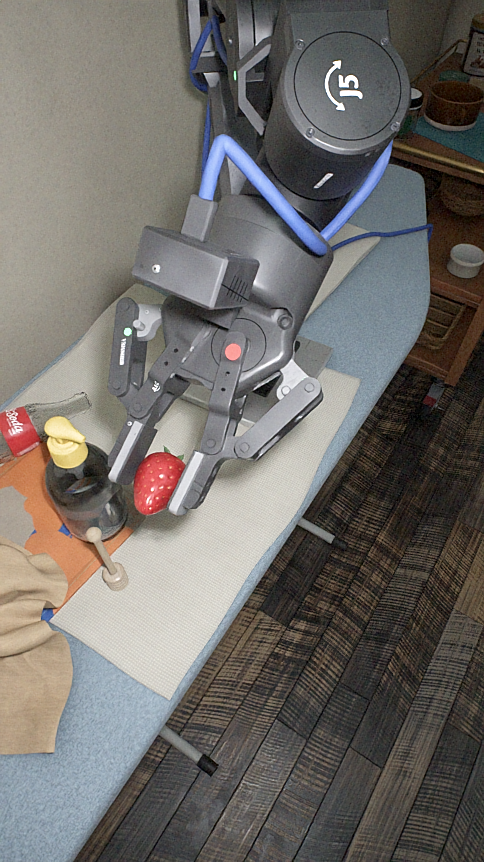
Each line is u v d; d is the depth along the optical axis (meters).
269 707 1.253
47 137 0.621
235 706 1.253
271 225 0.282
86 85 0.633
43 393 0.664
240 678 1.290
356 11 0.233
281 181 0.283
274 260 0.283
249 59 0.278
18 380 0.761
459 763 1.184
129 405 0.313
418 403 1.791
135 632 0.495
